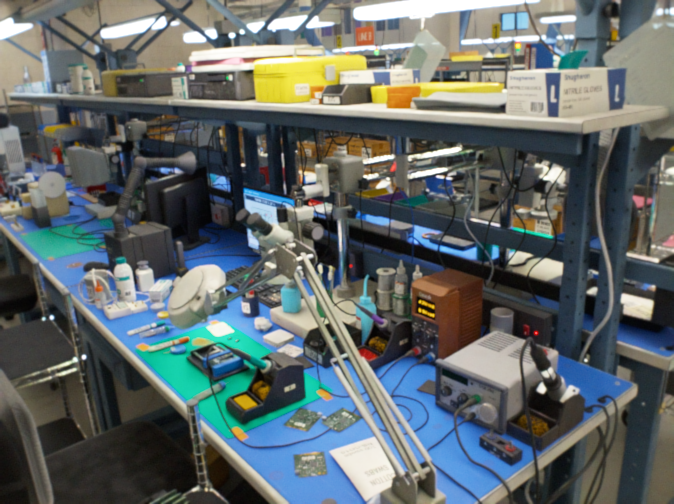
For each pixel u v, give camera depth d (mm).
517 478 1184
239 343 1794
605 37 1377
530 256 2149
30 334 2117
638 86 1318
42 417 3024
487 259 2282
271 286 2187
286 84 1789
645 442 1640
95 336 2131
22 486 1267
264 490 1182
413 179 1675
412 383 1534
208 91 2206
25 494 1281
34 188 3385
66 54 4120
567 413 1273
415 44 2475
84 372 1943
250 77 2042
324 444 1305
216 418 1415
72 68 3585
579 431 1319
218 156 2964
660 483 2355
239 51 1999
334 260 2332
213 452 2458
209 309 1654
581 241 1515
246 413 1380
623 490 1730
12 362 1913
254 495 2260
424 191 2880
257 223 1625
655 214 2388
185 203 2713
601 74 1165
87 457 1722
